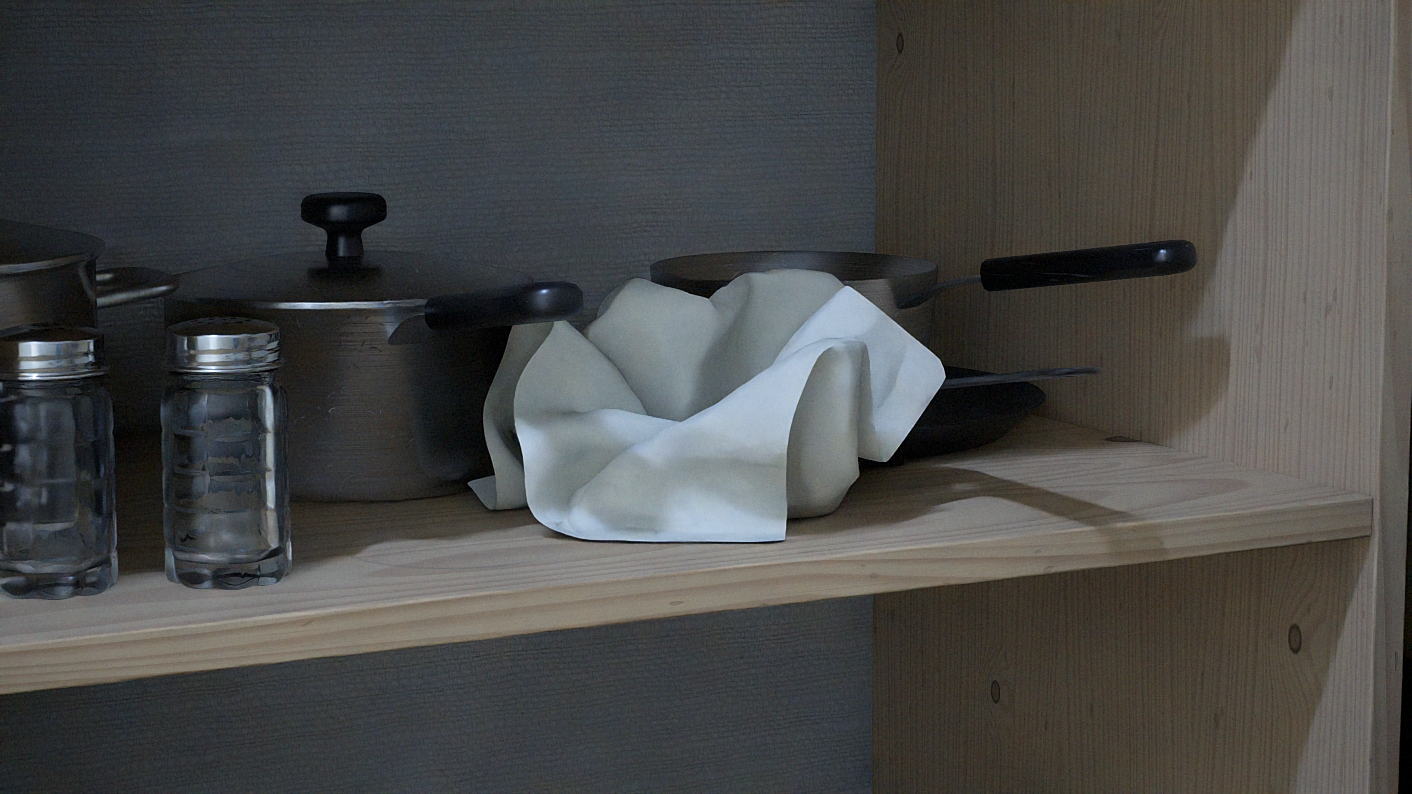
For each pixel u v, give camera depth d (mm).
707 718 1689
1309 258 1353
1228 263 1405
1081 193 1504
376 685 1594
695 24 1629
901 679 1689
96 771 1529
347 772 1593
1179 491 1337
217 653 1089
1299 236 1358
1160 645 1472
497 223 1591
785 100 1660
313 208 1355
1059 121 1516
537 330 1279
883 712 1709
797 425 1229
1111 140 1479
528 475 1228
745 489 1234
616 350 1296
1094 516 1280
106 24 1482
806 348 1213
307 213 1358
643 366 1294
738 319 1324
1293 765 1388
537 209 1601
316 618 1105
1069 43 1504
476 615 1134
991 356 1586
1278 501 1313
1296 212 1359
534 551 1210
